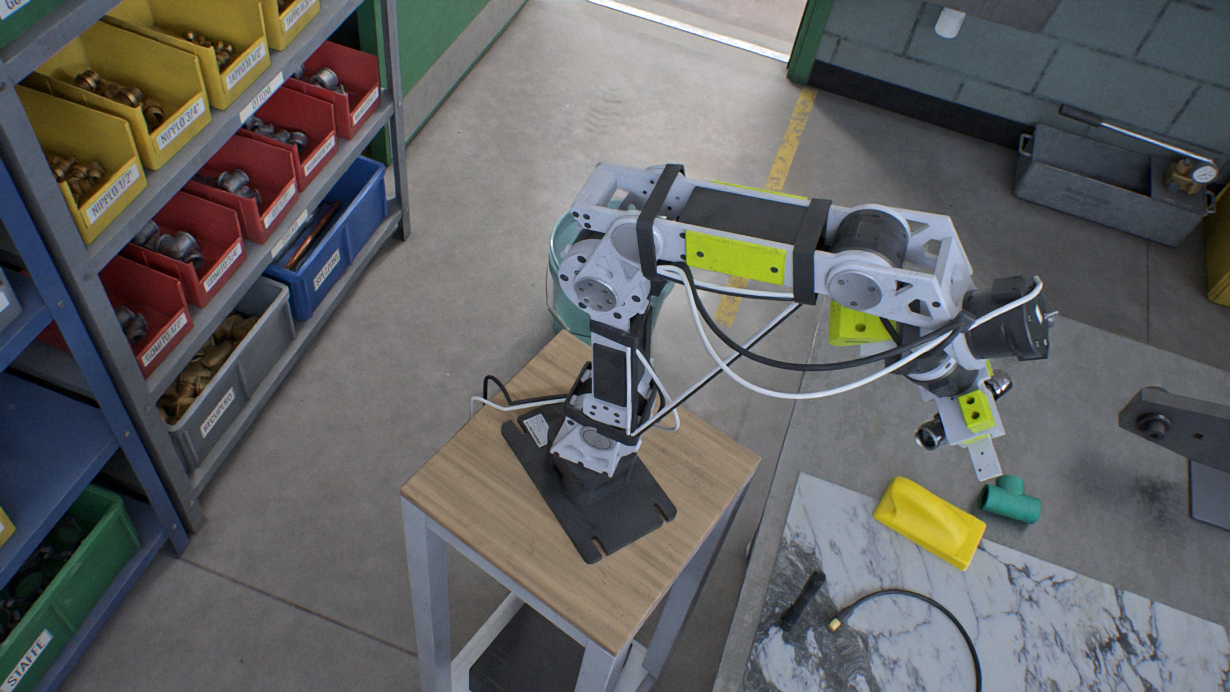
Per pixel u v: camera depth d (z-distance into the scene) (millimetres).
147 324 1727
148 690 1810
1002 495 1224
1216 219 2907
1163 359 1445
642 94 3067
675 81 3127
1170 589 1207
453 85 2945
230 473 2101
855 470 1262
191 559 1974
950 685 1095
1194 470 1317
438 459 1181
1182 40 2690
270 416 2199
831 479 1250
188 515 1948
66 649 1724
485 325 2428
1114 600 1185
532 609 1730
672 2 3403
